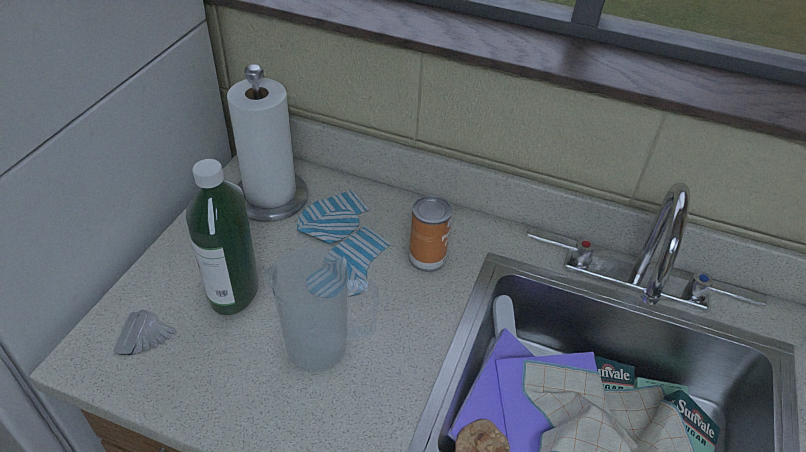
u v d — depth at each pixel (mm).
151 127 1123
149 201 1178
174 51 1123
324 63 1194
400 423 942
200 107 1244
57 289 1020
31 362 1012
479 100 1122
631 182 1118
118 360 998
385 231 1219
